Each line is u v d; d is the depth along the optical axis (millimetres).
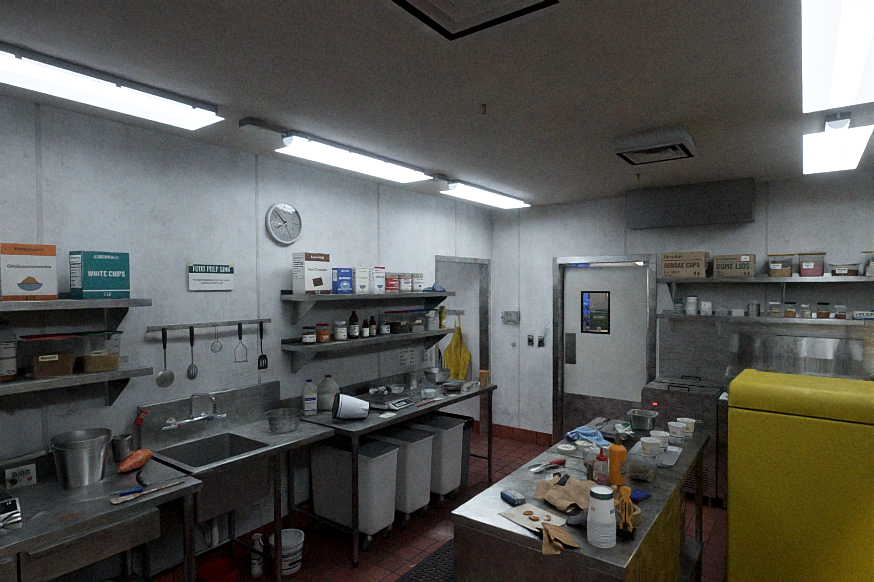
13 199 2404
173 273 3017
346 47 1904
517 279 5888
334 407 3452
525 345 5847
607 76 2179
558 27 1762
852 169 3976
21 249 2260
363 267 4037
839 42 1767
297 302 3666
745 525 2694
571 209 5482
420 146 3269
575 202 5454
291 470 3636
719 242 4654
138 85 2229
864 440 2395
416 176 3856
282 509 3671
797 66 2086
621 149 3058
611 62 2042
